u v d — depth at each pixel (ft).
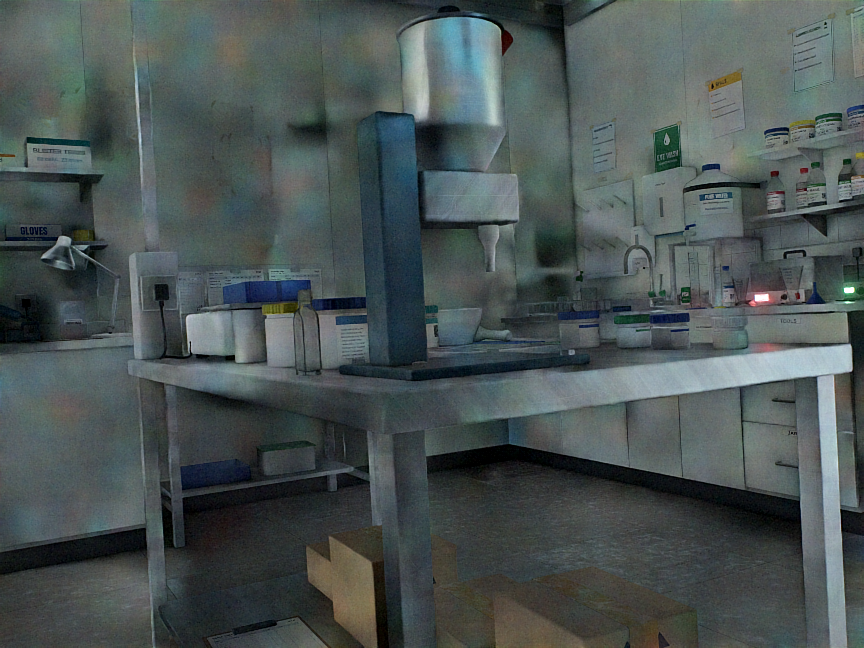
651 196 14.659
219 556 10.586
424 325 3.017
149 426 6.631
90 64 12.607
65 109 12.422
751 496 11.338
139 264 6.311
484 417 2.594
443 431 15.592
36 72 12.234
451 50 3.004
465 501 12.911
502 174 3.179
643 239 15.076
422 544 2.539
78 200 12.490
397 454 2.502
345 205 14.671
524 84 16.668
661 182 14.427
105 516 10.710
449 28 3.003
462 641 4.371
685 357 3.186
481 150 3.095
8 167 11.329
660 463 12.540
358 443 14.718
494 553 10.039
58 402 10.457
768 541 9.901
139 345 6.345
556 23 16.935
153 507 6.636
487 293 16.138
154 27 13.087
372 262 3.033
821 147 11.930
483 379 2.676
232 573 9.825
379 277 2.987
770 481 10.783
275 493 13.929
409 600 2.514
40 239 11.662
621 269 15.991
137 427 10.925
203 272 13.389
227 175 13.628
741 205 12.944
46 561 10.579
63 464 10.473
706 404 11.672
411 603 2.517
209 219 13.468
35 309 12.145
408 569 2.514
